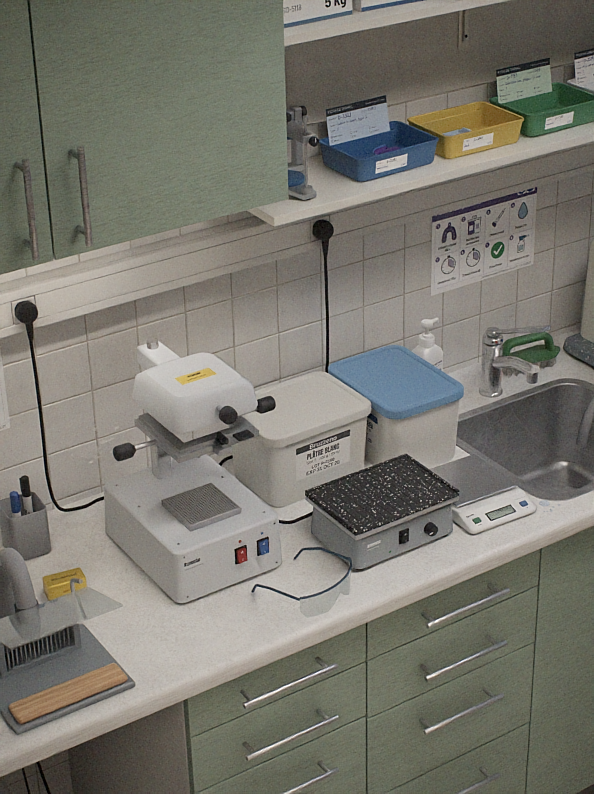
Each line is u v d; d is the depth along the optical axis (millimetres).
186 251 2981
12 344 2908
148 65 2457
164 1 2428
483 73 3294
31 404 2983
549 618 3159
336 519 2880
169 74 2484
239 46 2536
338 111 3059
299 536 3000
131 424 3132
